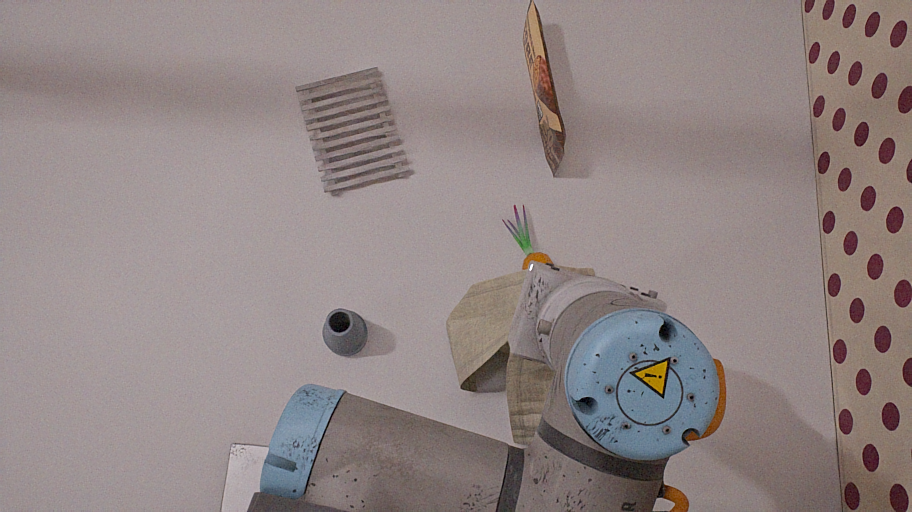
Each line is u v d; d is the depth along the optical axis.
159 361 0.687
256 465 0.654
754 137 0.791
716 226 0.757
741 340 0.722
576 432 0.318
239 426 0.673
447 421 0.684
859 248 0.688
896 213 0.637
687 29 0.828
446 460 0.327
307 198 0.744
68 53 0.780
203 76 0.779
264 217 0.735
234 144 0.758
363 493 0.315
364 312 0.711
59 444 0.661
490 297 0.719
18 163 0.739
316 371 0.692
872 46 0.695
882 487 0.623
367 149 0.763
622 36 0.821
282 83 0.782
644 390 0.295
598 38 0.818
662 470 0.326
